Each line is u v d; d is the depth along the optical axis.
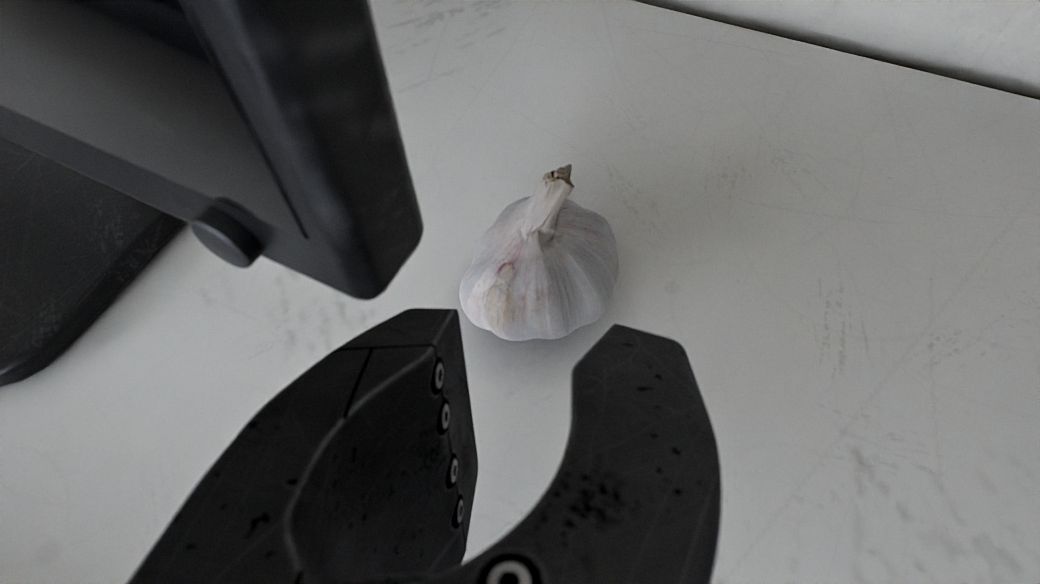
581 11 0.338
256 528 0.084
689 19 0.332
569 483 0.089
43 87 0.101
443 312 0.143
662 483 0.089
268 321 0.240
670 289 0.242
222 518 0.086
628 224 0.260
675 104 0.297
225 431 0.217
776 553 0.191
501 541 0.081
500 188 0.273
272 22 0.066
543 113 0.297
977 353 0.224
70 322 0.231
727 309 0.237
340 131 0.083
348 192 0.091
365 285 0.109
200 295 0.248
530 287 0.198
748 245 0.252
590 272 0.202
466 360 0.229
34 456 0.214
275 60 0.069
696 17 0.332
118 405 0.224
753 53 0.315
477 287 0.207
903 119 0.287
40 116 0.113
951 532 0.192
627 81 0.307
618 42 0.323
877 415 0.213
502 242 0.205
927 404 0.214
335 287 0.112
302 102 0.075
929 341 0.227
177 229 0.261
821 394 0.217
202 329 0.239
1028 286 0.238
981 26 0.292
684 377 0.117
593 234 0.208
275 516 0.086
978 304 0.235
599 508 0.085
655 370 0.118
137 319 0.243
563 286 0.198
